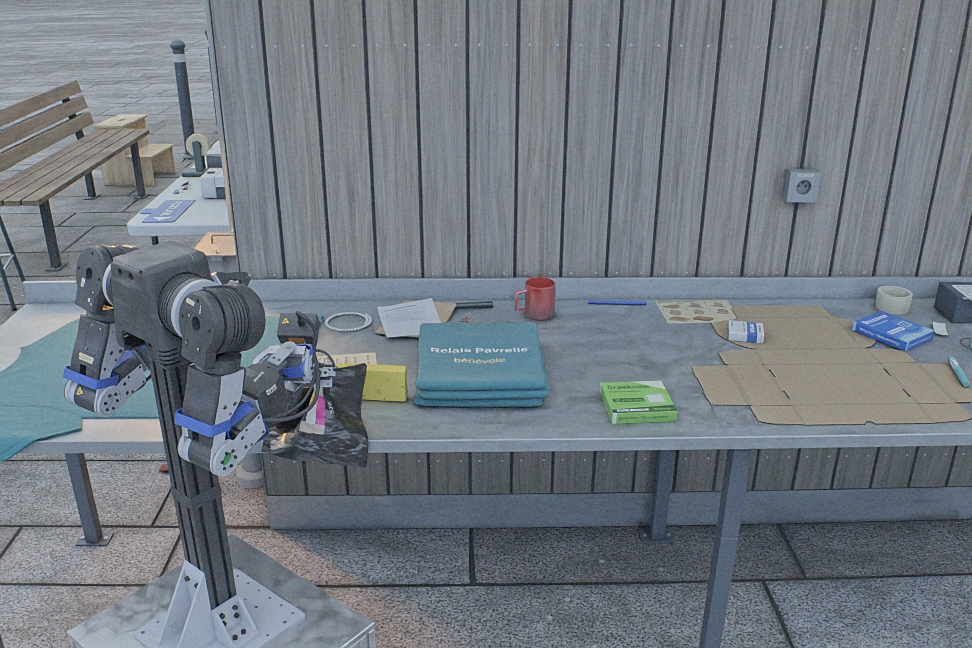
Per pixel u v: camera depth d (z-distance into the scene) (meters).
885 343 2.150
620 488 2.701
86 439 1.746
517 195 2.314
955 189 2.320
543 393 1.849
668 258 2.390
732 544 1.948
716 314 2.322
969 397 1.900
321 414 1.699
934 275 2.423
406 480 2.675
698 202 2.326
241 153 2.251
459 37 2.141
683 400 1.898
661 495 2.623
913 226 2.362
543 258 2.385
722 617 2.037
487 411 1.855
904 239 2.378
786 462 2.673
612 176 2.299
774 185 2.309
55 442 1.741
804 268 2.409
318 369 1.502
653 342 2.165
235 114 2.209
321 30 2.128
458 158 2.267
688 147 2.264
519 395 1.846
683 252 2.384
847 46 2.162
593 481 2.695
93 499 2.636
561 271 2.407
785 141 2.261
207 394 1.317
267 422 1.461
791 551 2.651
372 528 2.751
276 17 2.113
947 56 2.174
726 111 2.226
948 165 2.292
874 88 2.206
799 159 2.281
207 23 2.558
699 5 2.118
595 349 2.129
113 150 5.564
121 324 1.404
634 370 2.028
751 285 2.410
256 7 2.103
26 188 4.747
